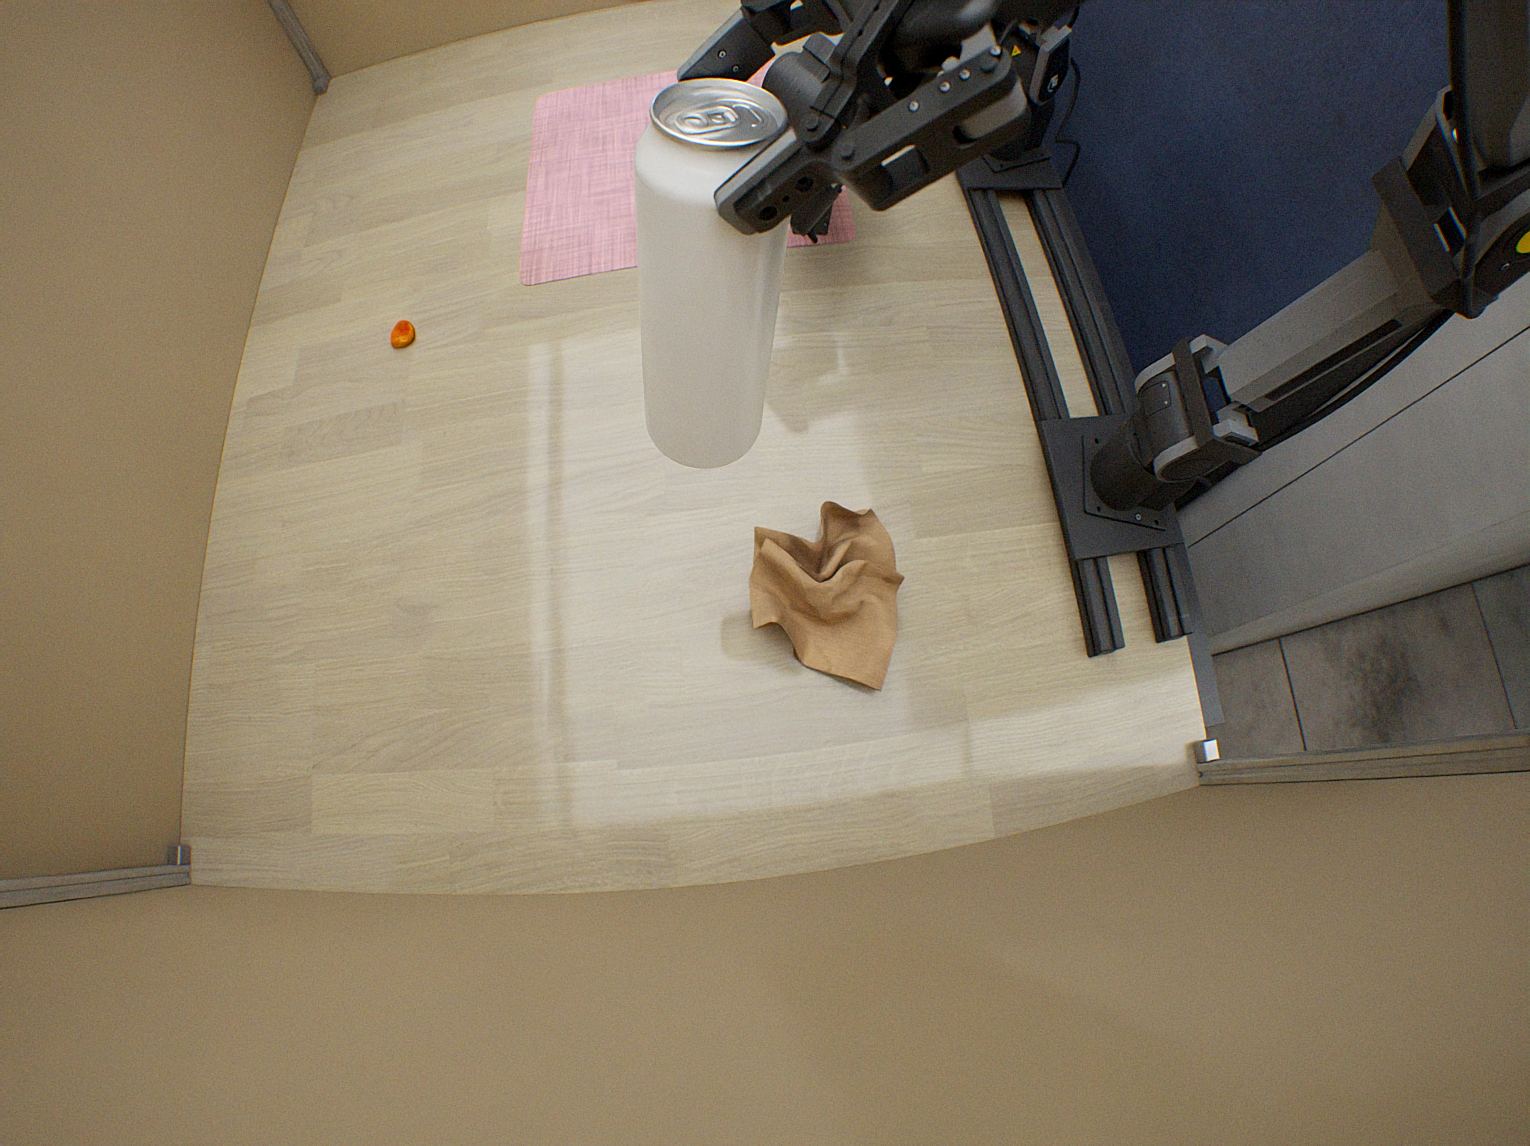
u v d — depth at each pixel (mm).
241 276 745
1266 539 643
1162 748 561
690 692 602
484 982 275
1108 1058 135
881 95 184
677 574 634
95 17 480
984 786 564
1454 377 388
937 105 159
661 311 267
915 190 186
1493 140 191
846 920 350
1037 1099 126
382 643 627
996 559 624
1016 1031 164
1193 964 174
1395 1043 98
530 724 598
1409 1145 72
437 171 820
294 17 804
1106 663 589
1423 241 258
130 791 517
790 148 193
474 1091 161
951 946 263
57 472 469
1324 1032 112
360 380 722
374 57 908
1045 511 636
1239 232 608
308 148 867
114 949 284
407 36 890
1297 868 229
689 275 245
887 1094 144
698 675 606
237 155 724
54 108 447
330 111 891
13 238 418
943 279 722
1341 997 123
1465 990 103
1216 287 666
